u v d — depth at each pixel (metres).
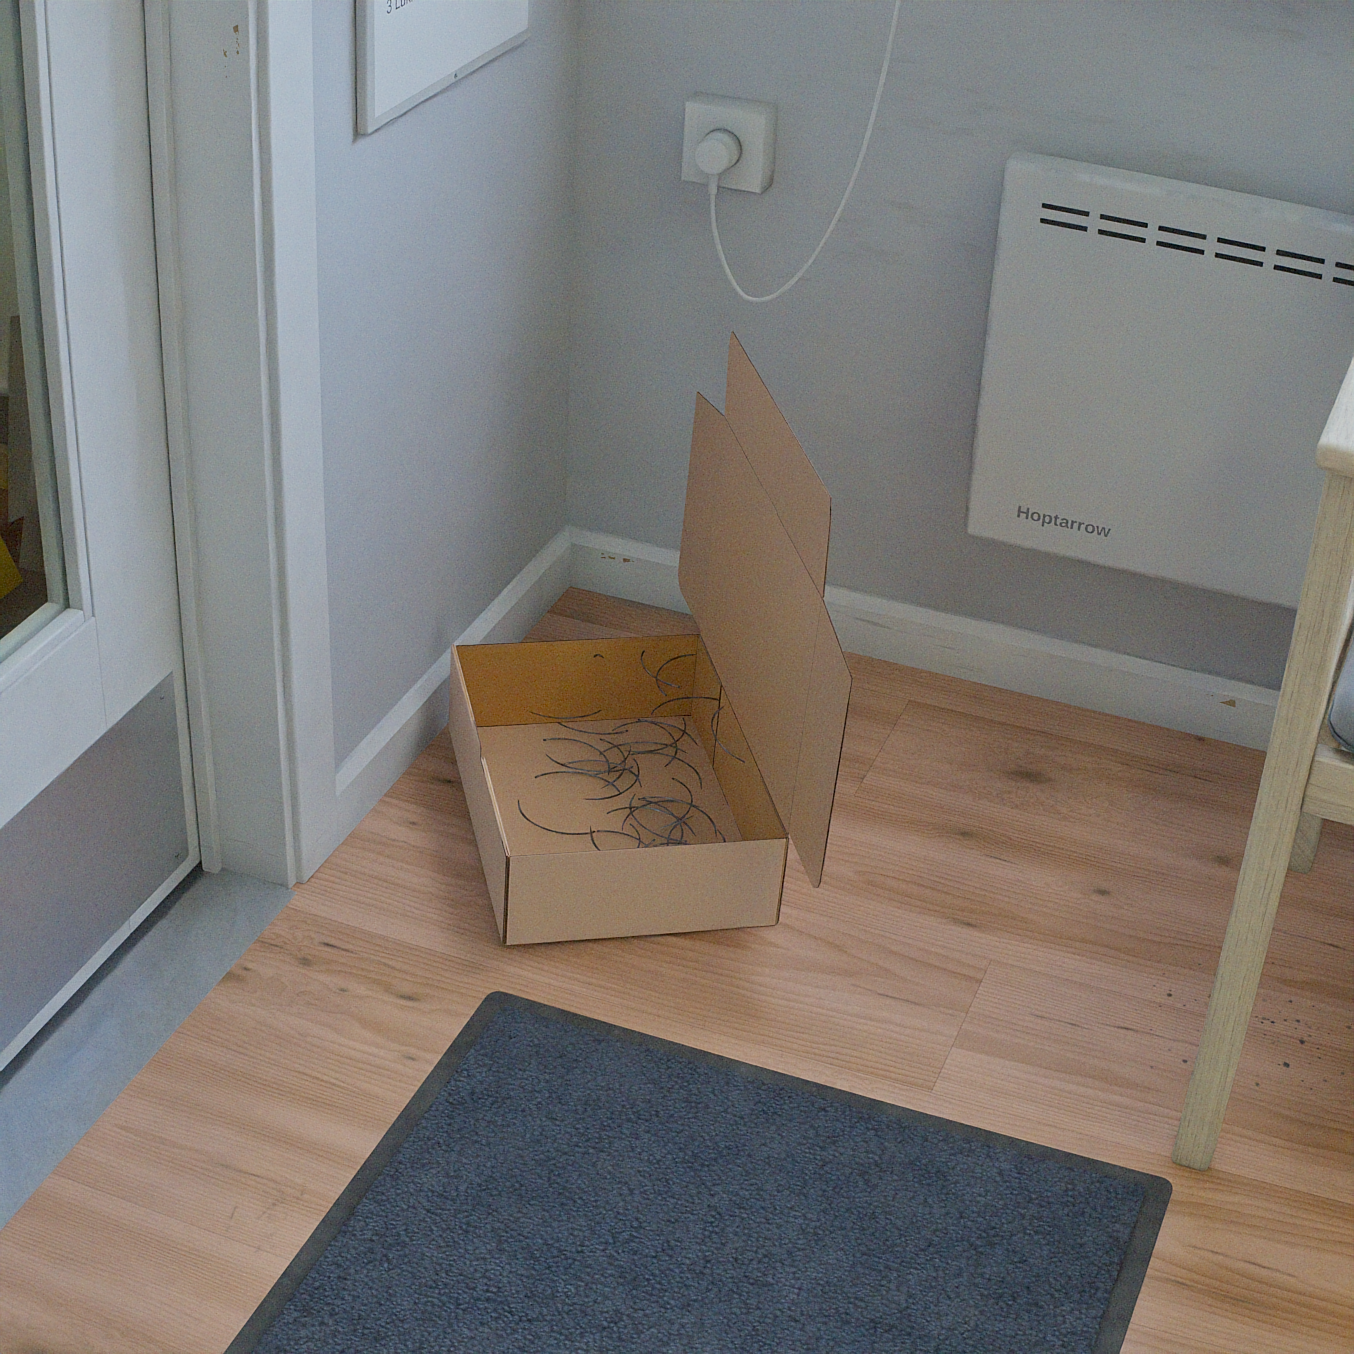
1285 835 1.625
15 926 1.809
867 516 2.395
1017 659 2.398
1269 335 2.057
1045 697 2.408
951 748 2.322
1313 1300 1.688
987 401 2.200
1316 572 1.516
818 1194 1.768
